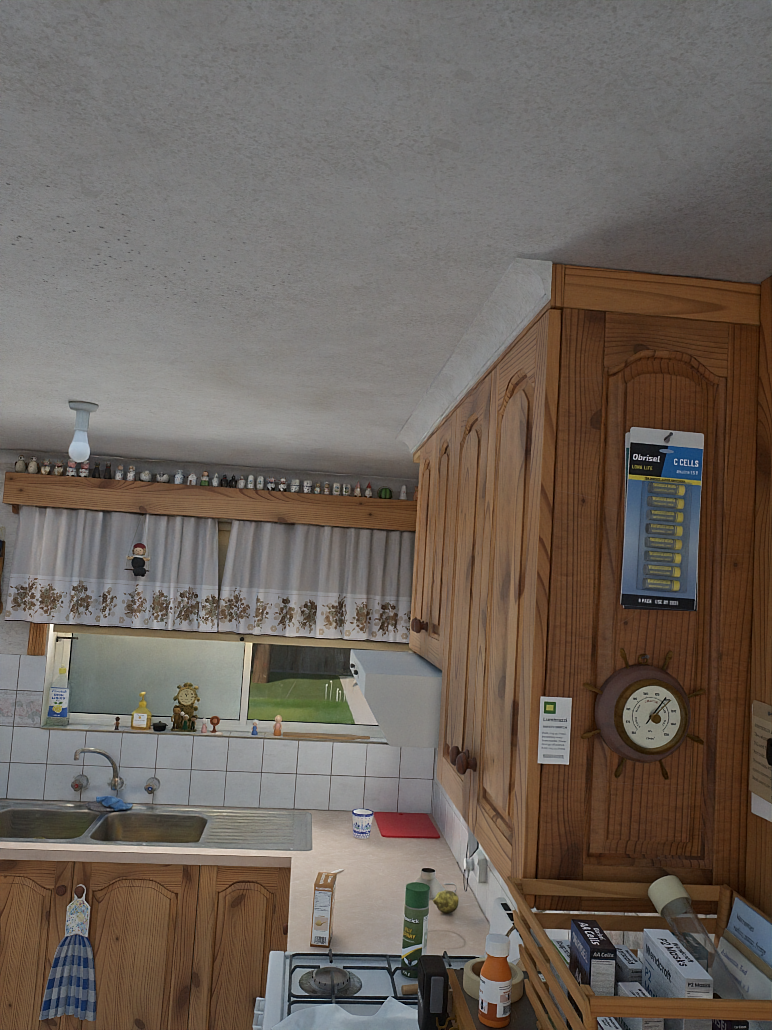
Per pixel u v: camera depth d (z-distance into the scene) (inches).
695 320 46.84
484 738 55.59
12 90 32.60
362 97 31.60
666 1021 34.88
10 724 140.54
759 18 25.99
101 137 35.79
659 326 46.60
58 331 66.69
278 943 119.39
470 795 57.67
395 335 62.06
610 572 45.62
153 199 41.54
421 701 72.30
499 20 26.83
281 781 144.25
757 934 39.64
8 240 48.12
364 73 30.09
